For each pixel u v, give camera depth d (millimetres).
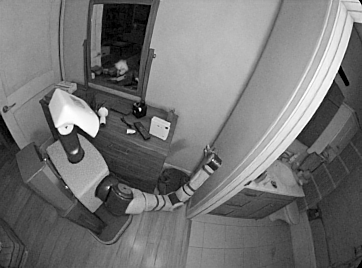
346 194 689
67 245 654
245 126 792
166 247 1001
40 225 620
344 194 735
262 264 892
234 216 1270
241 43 725
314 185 1161
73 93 983
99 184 395
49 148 363
